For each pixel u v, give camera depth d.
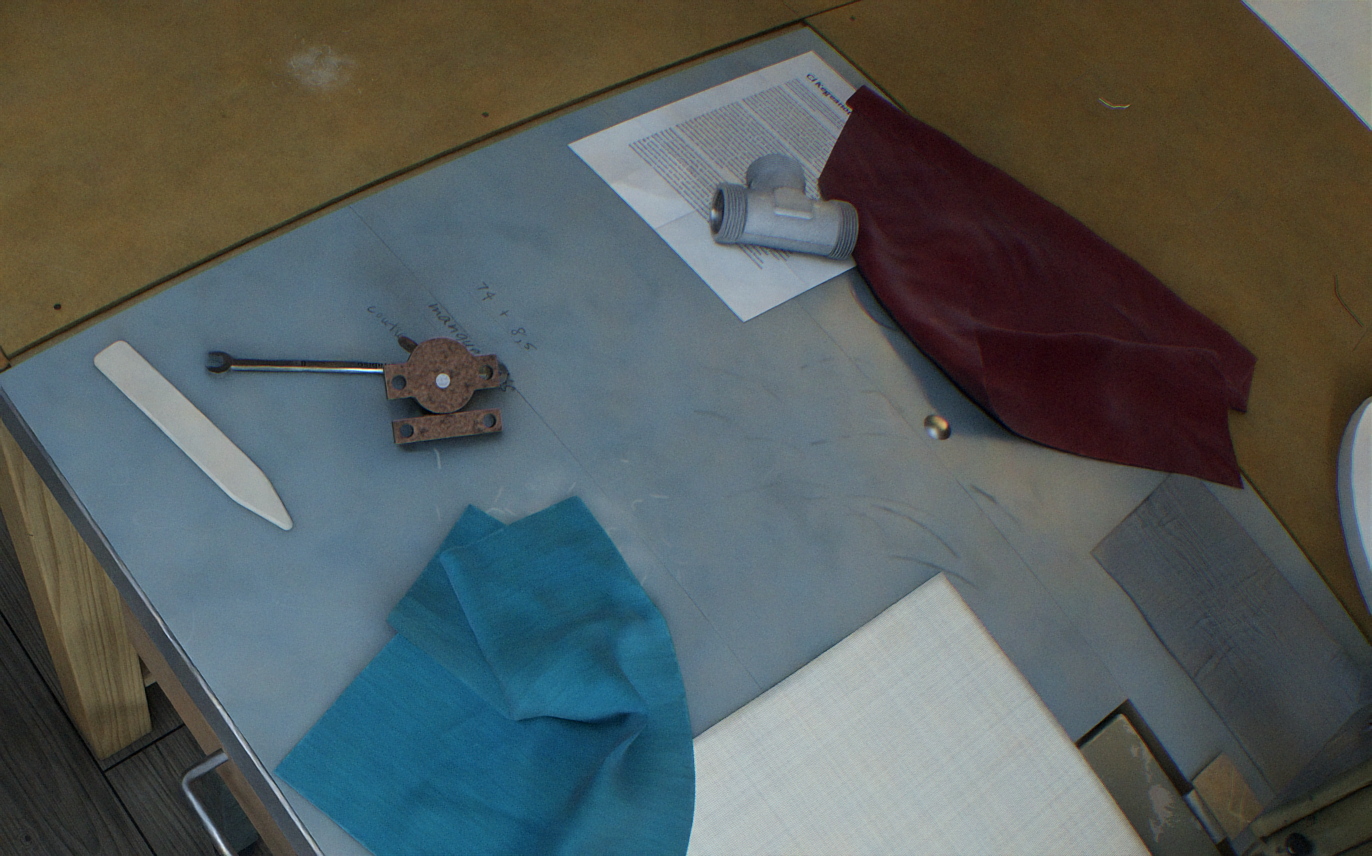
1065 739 0.633
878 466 0.680
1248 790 0.625
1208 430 0.695
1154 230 0.746
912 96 0.773
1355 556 0.668
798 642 0.648
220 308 0.707
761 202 0.693
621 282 0.715
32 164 0.742
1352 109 0.807
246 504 0.666
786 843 0.617
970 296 0.717
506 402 0.689
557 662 0.615
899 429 0.688
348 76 0.764
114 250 0.720
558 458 0.678
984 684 0.642
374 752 0.629
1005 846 0.616
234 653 0.645
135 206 0.730
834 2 0.801
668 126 0.754
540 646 0.623
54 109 0.756
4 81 0.765
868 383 0.697
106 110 0.755
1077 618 0.655
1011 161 0.758
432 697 0.636
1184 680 0.645
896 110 0.759
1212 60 0.811
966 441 0.687
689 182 0.739
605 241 0.724
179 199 0.731
